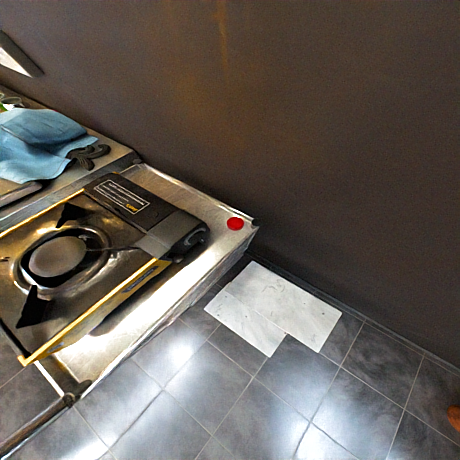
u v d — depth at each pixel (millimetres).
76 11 199
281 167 243
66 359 264
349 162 179
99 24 197
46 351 208
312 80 134
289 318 548
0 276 249
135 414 775
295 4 105
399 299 441
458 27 84
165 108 269
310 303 569
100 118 467
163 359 872
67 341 232
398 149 144
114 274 250
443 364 855
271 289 591
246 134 224
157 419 767
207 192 527
